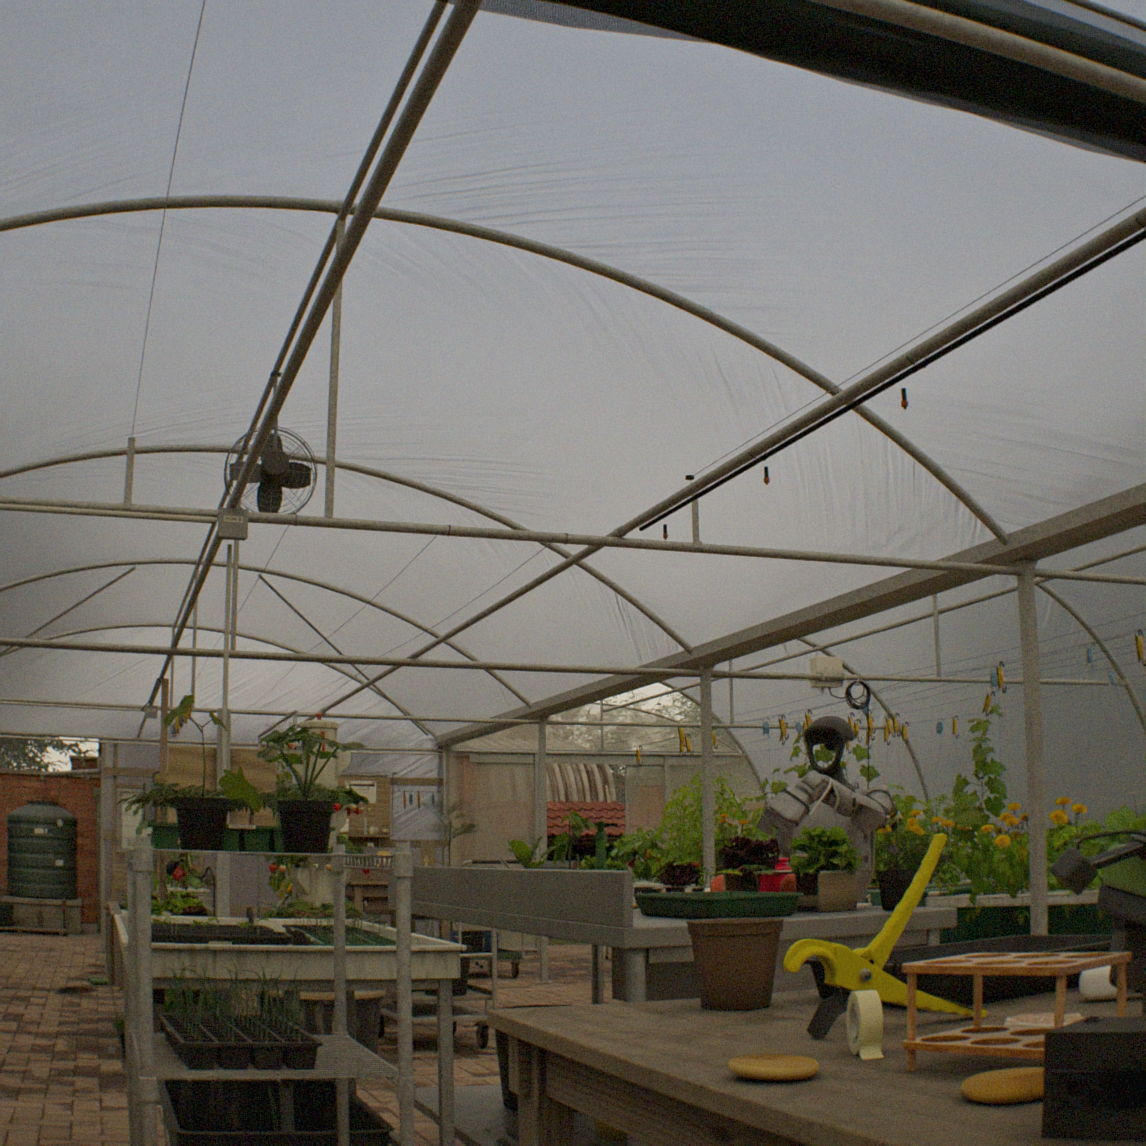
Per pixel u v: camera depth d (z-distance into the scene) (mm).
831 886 2748
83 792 16876
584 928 2595
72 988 8701
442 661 7500
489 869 3214
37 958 10882
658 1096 1173
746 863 3059
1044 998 1406
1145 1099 671
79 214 4256
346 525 4372
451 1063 2966
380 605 10521
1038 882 4988
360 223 2337
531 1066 1472
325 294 2641
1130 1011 1222
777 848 3078
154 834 2430
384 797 13203
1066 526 4887
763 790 14613
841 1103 890
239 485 4004
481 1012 6792
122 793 12431
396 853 2273
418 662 7454
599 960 4377
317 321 2774
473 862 10648
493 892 3173
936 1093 900
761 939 1496
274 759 2416
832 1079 993
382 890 7584
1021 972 931
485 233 4724
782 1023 1355
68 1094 4818
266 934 3623
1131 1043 693
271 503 5935
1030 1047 945
